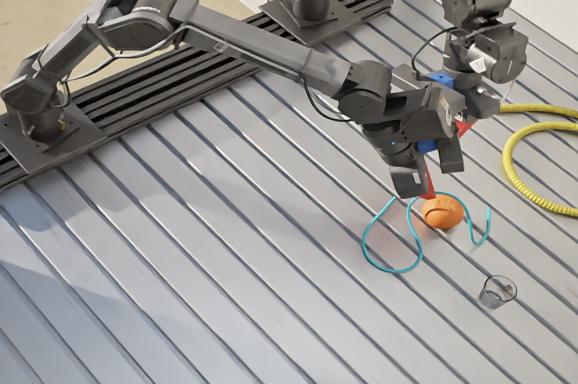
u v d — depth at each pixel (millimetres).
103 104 1291
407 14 1549
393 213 1248
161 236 1180
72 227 1174
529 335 1139
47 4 2460
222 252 1173
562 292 1189
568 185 1320
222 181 1254
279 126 1337
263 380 1057
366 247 1213
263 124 1336
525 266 1213
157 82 1338
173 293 1136
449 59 1084
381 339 1111
